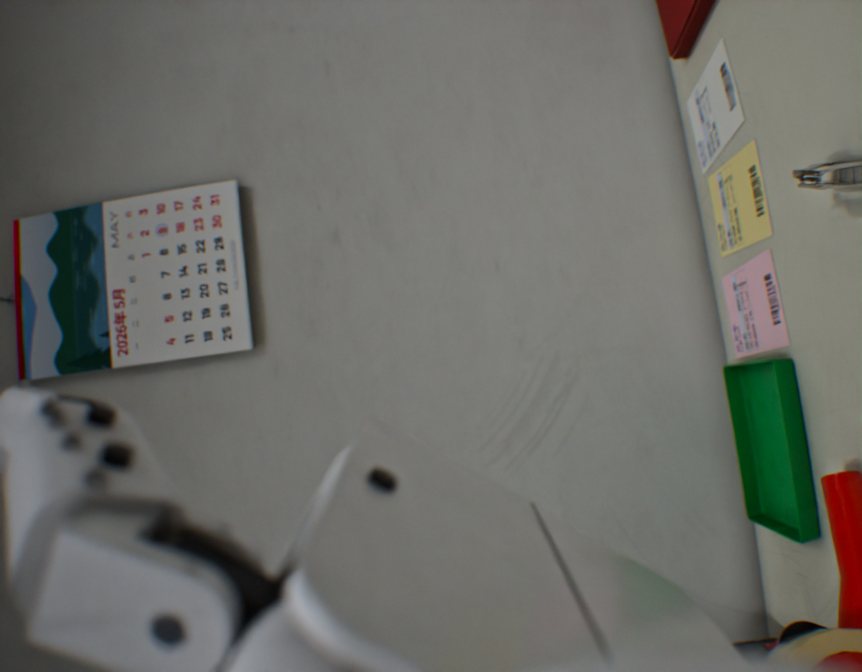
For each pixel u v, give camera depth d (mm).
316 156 800
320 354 772
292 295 782
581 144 778
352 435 758
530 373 751
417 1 815
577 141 779
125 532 67
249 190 802
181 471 768
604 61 788
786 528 599
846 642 404
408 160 791
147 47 835
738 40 577
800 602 601
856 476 460
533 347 755
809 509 548
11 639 759
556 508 732
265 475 760
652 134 773
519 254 768
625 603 103
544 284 762
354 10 819
